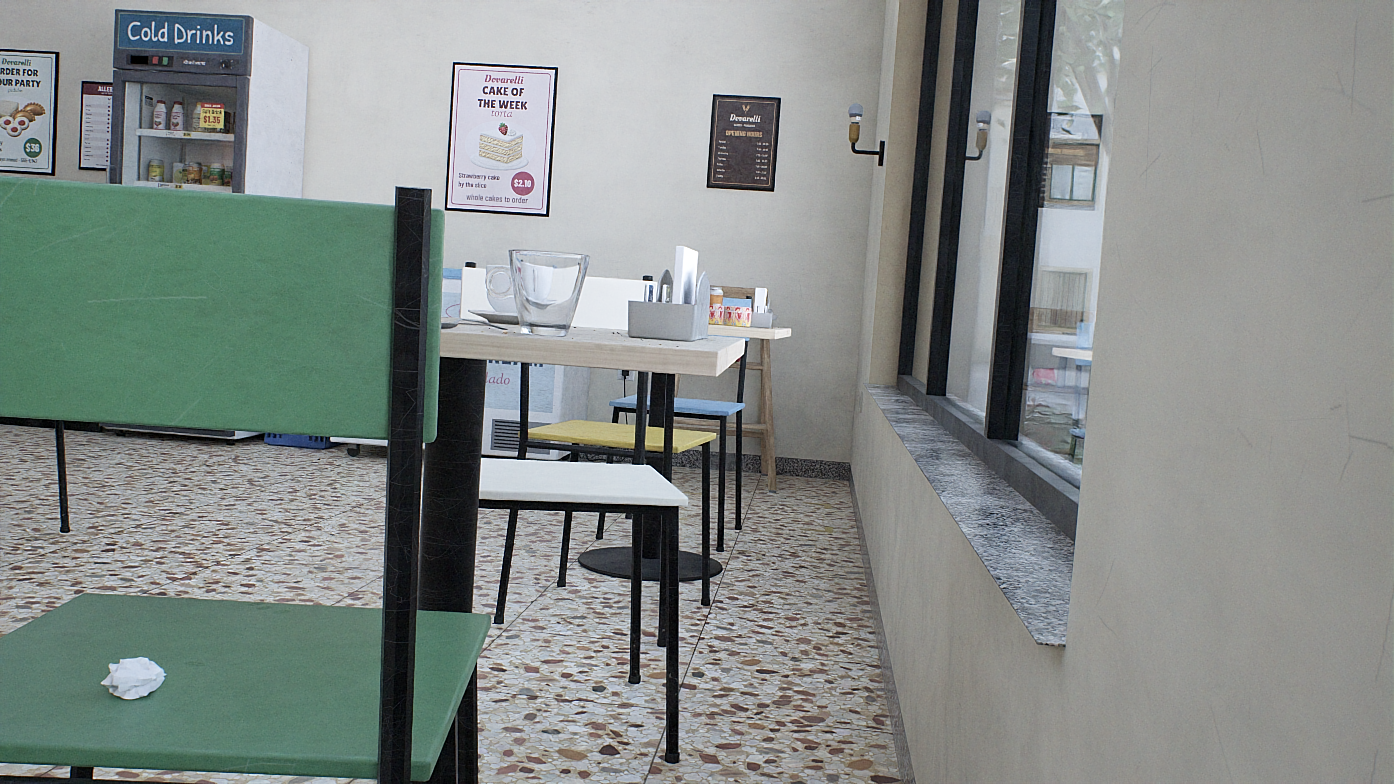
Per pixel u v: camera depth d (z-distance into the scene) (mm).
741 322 3346
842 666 2721
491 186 5967
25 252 737
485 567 3460
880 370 4452
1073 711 844
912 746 1911
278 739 839
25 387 753
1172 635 635
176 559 3293
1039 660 974
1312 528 471
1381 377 423
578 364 1169
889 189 4410
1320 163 490
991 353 2073
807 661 2741
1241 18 601
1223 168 611
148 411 760
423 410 759
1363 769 414
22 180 730
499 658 2600
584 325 2408
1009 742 1079
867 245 5738
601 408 5990
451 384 1501
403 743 792
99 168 6172
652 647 2766
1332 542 452
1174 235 688
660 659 2676
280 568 3274
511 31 5927
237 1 6061
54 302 744
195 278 745
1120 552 752
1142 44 795
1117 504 768
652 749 2128
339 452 5624
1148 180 753
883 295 4435
